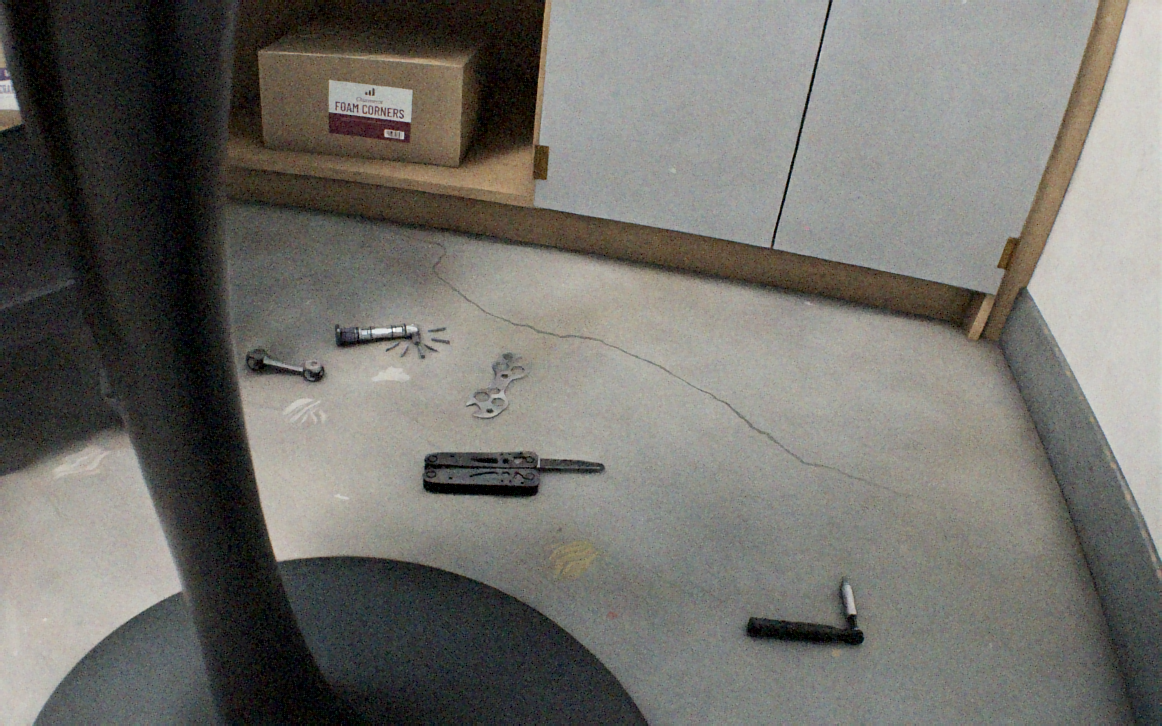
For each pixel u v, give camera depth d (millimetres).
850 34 931
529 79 1595
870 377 1058
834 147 1020
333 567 697
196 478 267
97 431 800
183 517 277
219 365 253
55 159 184
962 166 1004
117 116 179
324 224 1221
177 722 525
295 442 832
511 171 1213
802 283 1215
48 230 756
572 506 810
